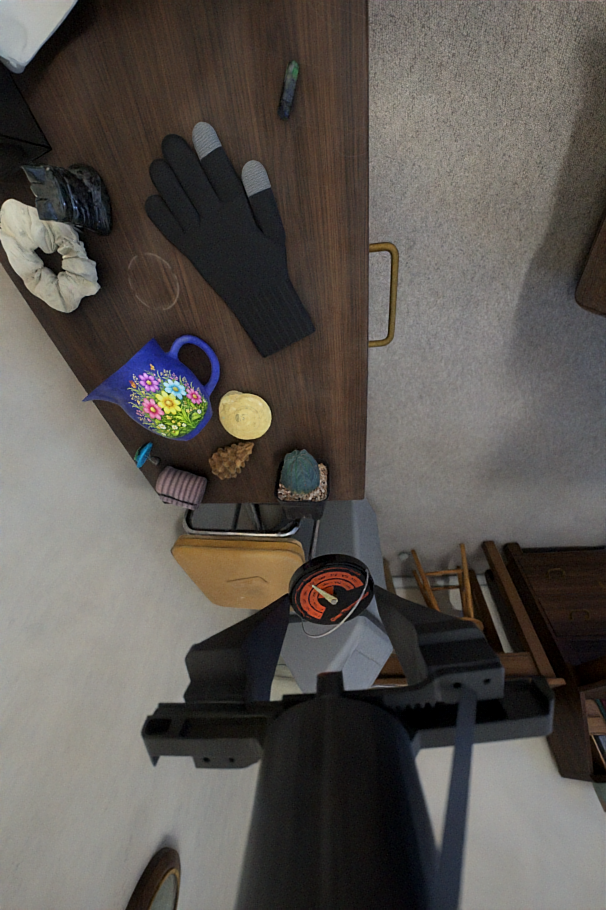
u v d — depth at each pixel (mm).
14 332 388
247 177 236
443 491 1337
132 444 494
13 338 386
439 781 1196
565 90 486
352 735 79
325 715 86
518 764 1195
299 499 441
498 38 452
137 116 218
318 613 195
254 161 230
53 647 418
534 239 660
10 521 374
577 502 1333
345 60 191
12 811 333
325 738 79
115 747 511
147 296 323
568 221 627
